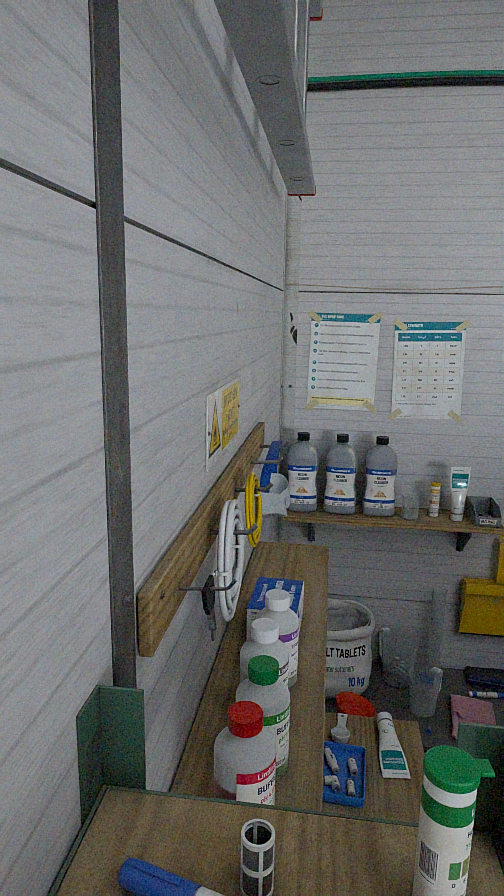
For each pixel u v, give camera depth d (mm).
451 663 2028
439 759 333
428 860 333
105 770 444
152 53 493
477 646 2003
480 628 1950
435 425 1868
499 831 408
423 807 334
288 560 1275
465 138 1689
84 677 411
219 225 802
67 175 350
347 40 1677
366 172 1742
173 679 664
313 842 399
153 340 532
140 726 432
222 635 982
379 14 1653
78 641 398
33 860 348
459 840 324
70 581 381
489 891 367
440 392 1843
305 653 927
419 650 2034
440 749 341
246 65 700
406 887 369
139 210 479
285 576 1198
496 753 399
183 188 610
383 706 1821
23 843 335
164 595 548
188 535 642
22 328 308
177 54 566
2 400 292
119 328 438
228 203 859
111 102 404
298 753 716
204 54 673
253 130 1064
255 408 1275
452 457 1882
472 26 1630
